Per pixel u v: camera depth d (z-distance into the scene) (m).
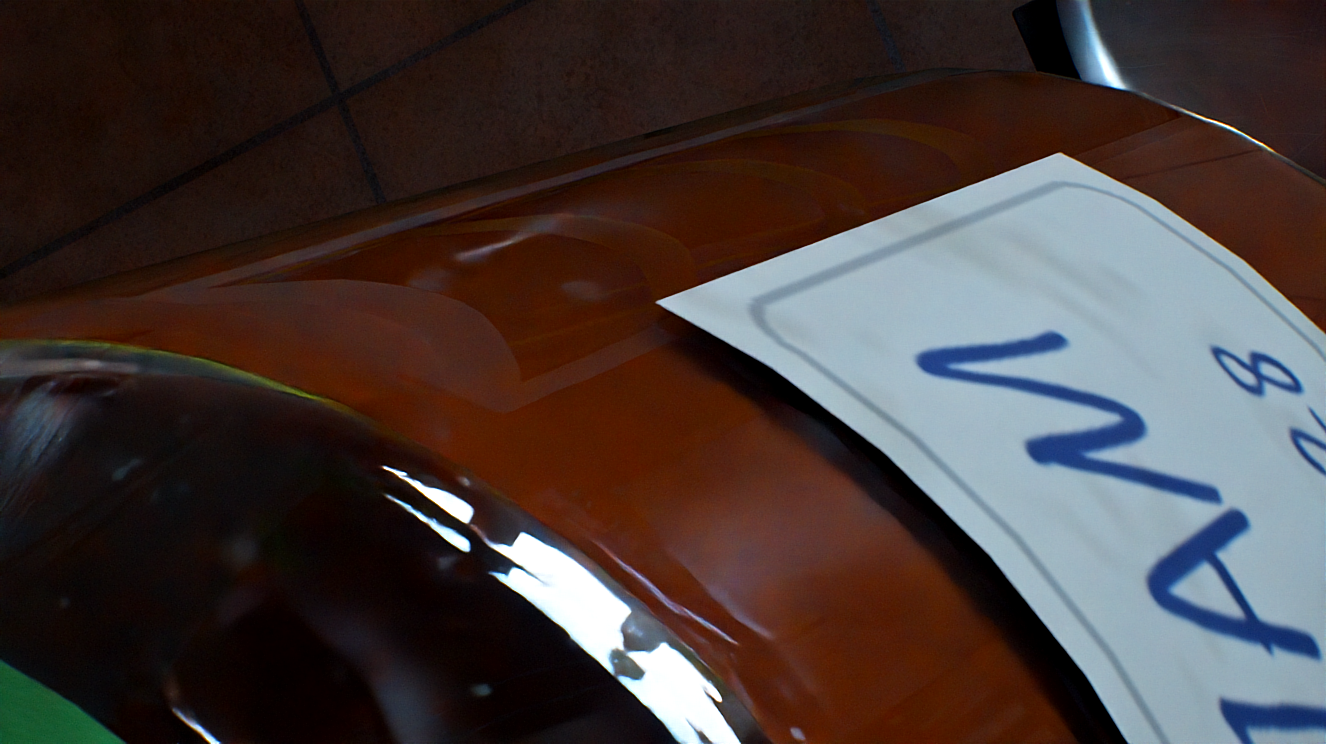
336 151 1.631
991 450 0.101
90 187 1.699
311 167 1.638
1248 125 1.018
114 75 1.688
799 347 0.101
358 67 1.622
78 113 1.700
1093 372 0.111
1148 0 1.028
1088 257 0.120
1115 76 1.042
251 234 1.657
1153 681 0.098
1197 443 0.111
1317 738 0.105
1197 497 0.108
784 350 0.100
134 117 1.684
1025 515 0.099
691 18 1.538
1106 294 0.118
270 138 1.648
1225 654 0.103
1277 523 0.112
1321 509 0.115
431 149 1.606
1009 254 0.117
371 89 1.620
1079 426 0.107
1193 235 0.128
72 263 1.707
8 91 1.719
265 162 1.650
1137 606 0.100
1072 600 0.097
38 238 1.716
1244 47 1.011
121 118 1.688
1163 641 0.100
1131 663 0.097
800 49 1.514
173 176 1.676
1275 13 1.004
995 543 0.096
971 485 0.098
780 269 0.107
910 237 0.115
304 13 1.634
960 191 0.122
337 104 1.629
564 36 1.569
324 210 1.636
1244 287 0.126
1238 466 0.113
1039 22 1.066
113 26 1.687
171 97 1.673
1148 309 0.118
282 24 1.641
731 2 1.528
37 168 1.714
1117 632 0.098
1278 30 1.005
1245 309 0.124
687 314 0.100
